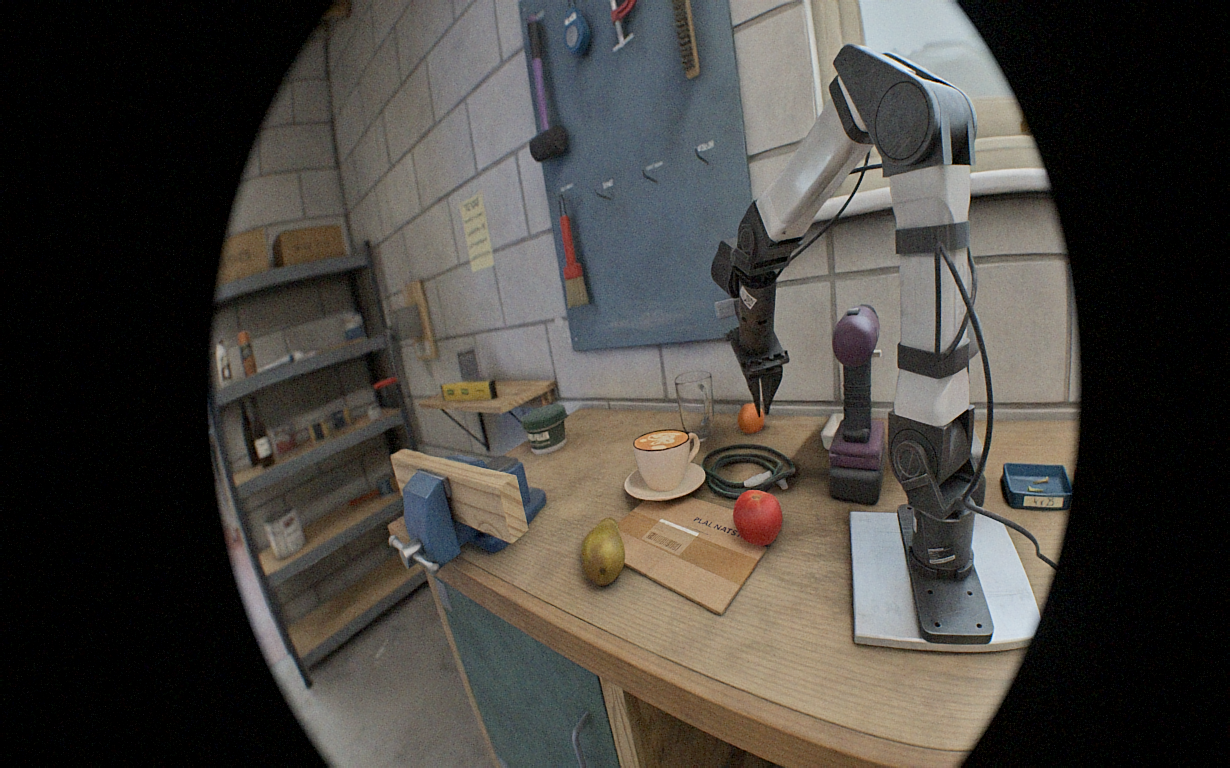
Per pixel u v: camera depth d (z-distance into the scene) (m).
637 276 1.025
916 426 0.365
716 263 0.643
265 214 1.669
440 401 1.402
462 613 0.773
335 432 1.848
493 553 0.630
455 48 1.234
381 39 1.488
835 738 0.287
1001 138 0.606
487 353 1.525
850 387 0.560
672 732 0.699
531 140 1.037
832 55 0.744
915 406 0.363
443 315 1.650
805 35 0.691
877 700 0.304
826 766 0.290
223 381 1.377
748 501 0.505
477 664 0.806
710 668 0.376
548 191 1.128
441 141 1.389
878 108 0.321
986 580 0.358
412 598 2.074
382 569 2.120
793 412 0.892
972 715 0.258
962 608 0.329
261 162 1.614
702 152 0.850
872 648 0.350
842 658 0.350
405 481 0.698
